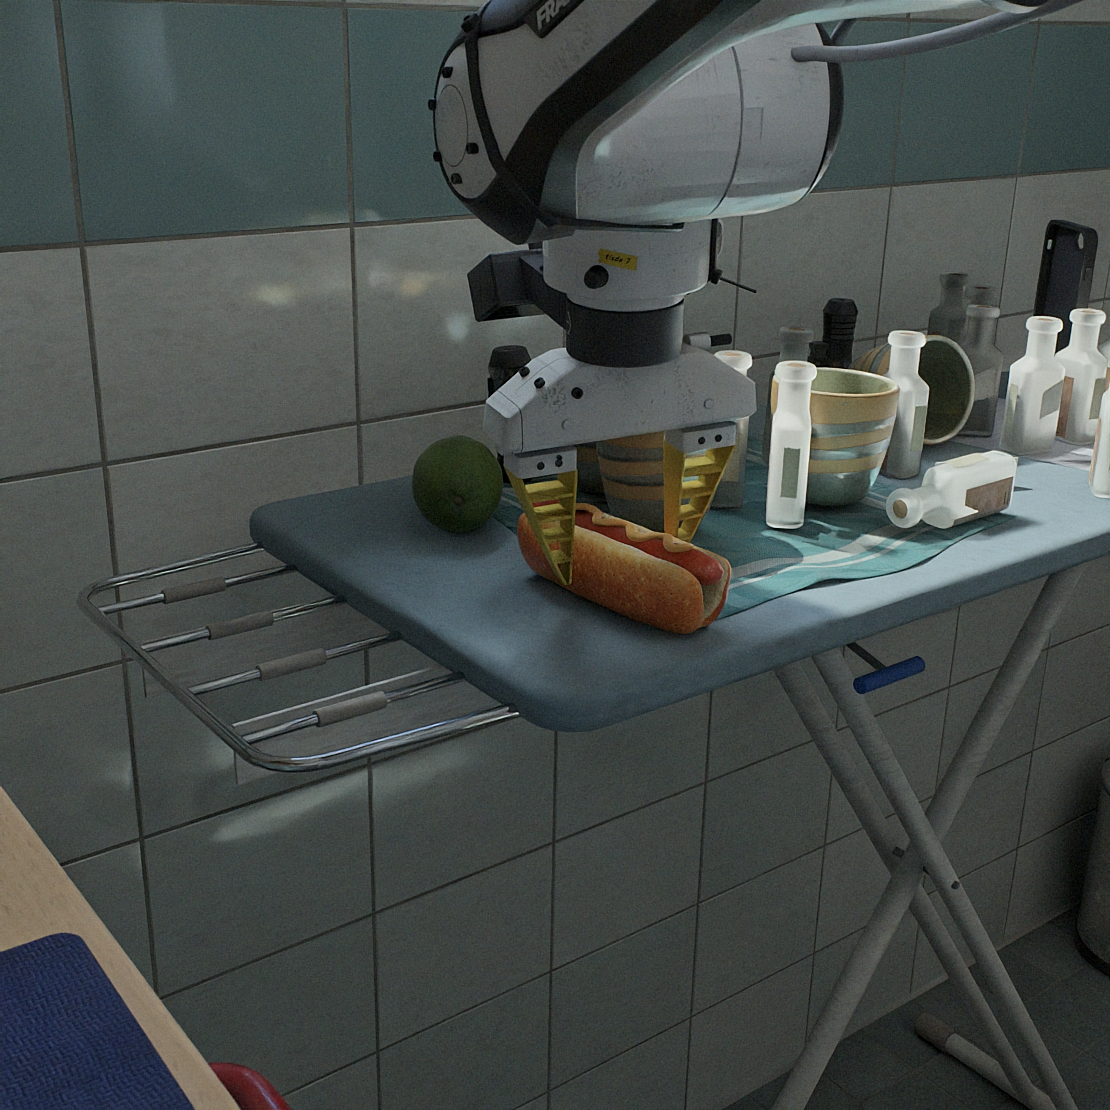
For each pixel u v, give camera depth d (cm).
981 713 130.9
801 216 131.4
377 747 69.2
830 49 58.4
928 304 146.4
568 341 75.6
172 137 93.6
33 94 87.6
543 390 73.7
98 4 88.4
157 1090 38.6
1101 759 199.4
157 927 111.3
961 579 88.5
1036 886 198.9
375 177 103.4
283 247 100.7
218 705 108.7
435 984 132.0
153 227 94.6
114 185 92.2
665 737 141.5
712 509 99.2
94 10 88.3
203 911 113.5
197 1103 38.5
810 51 59.0
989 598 169.9
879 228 138.4
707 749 146.3
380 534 93.3
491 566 88.1
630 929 147.1
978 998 151.1
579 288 71.7
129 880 108.5
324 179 101.0
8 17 85.5
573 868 139.0
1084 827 202.5
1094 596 184.8
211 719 71.3
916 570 88.9
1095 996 187.6
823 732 120.4
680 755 143.8
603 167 57.1
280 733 70.9
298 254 101.5
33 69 87.2
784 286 132.7
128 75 90.7
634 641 77.8
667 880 148.5
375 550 90.4
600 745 136.1
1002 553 92.1
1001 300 153.9
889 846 131.9
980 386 116.6
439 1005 133.2
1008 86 143.8
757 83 59.0
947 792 130.1
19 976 43.1
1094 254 119.8
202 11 92.4
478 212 60.0
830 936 170.6
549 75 53.3
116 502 98.7
